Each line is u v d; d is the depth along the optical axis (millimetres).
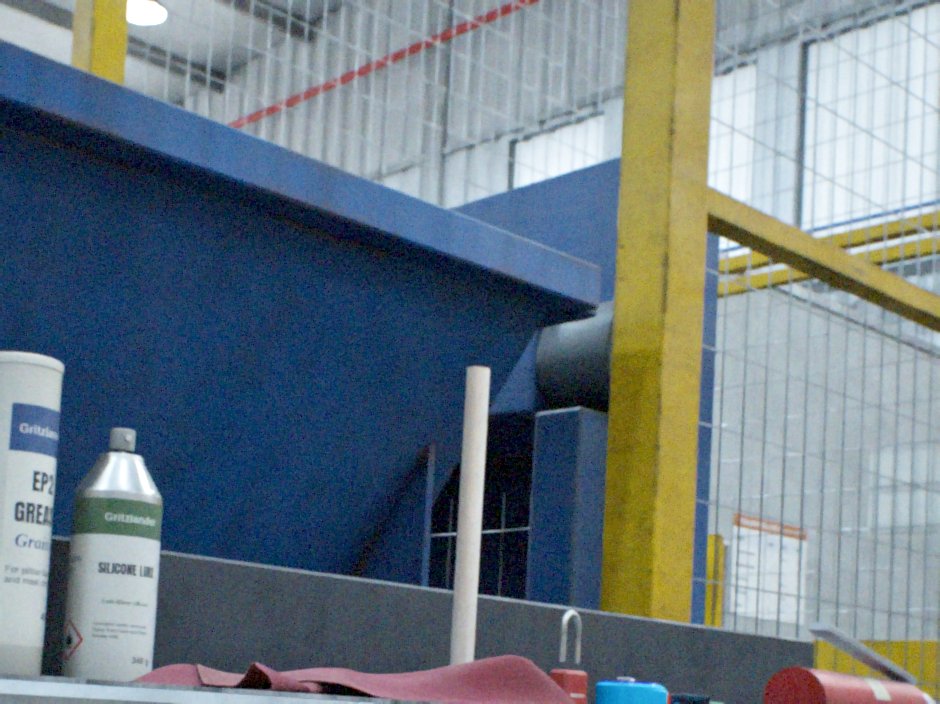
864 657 1469
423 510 1767
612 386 1821
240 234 1443
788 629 6881
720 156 11779
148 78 16950
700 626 1723
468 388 1295
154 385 1471
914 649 3469
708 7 1841
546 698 785
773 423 6820
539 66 13177
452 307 1642
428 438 1762
